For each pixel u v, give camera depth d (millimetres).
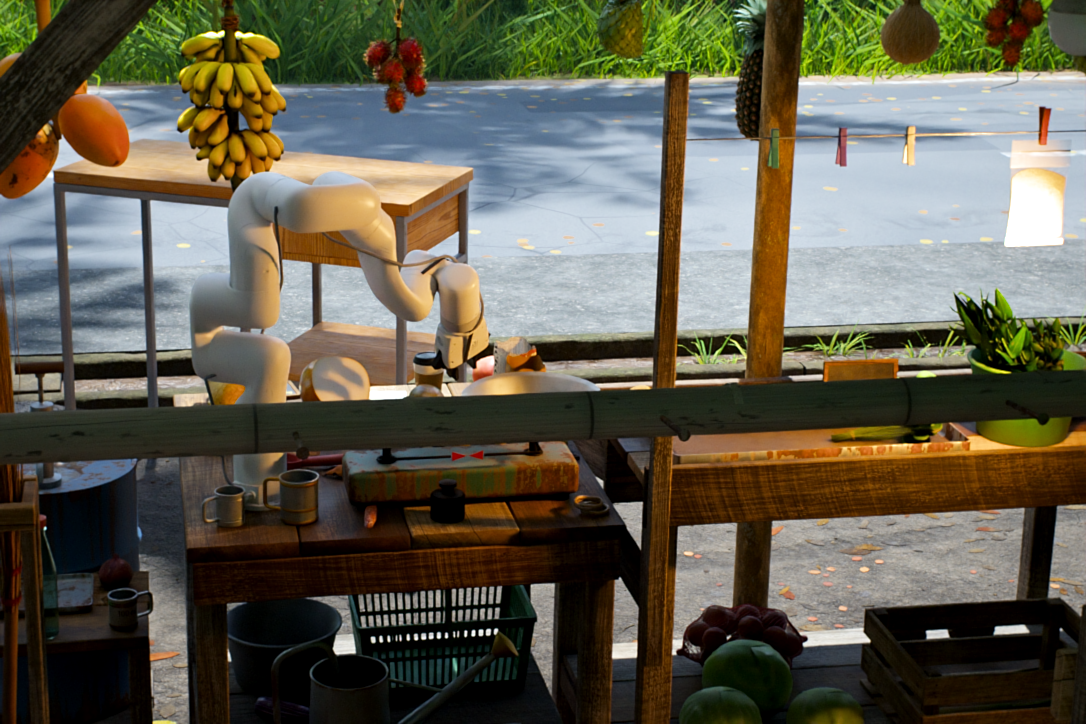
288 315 7490
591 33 13086
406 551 3532
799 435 3771
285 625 4302
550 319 7502
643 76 13019
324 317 7473
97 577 3869
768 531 4615
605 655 3685
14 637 3425
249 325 3543
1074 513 5908
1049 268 8352
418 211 5363
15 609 3411
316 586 3517
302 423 1716
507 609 4376
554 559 3587
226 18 4062
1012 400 1833
